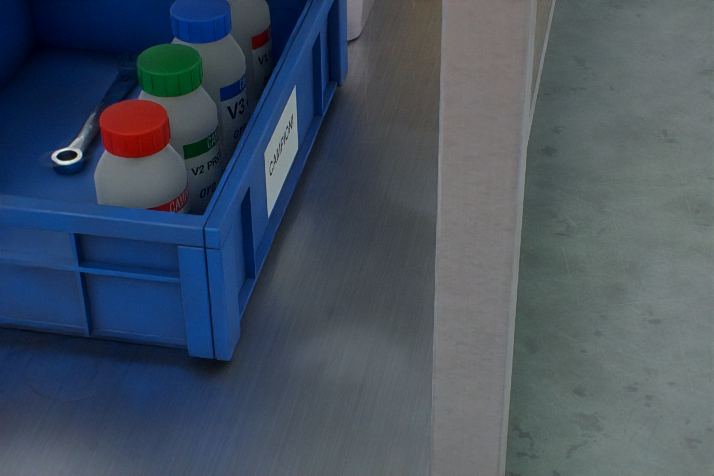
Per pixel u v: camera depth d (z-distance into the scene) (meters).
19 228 1.107
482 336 0.765
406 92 1.295
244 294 1.040
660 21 1.881
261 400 0.974
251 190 1.043
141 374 0.996
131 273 0.966
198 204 1.090
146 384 0.988
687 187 1.578
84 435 0.949
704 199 1.559
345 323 1.038
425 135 1.237
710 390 1.318
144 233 0.939
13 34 1.282
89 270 0.972
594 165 1.614
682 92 1.738
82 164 1.170
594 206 1.551
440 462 0.824
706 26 1.869
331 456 0.931
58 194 1.143
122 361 1.007
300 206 1.155
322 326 1.035
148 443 0.942
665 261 1.472
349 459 0.929
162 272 0.966
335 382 0.988
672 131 1.669
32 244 1.091
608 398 1.310
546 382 1.328
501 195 0.711
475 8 0.655
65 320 1.012
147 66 1.039
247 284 1.049
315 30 1.148
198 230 0.928
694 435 1.272
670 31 1.859
